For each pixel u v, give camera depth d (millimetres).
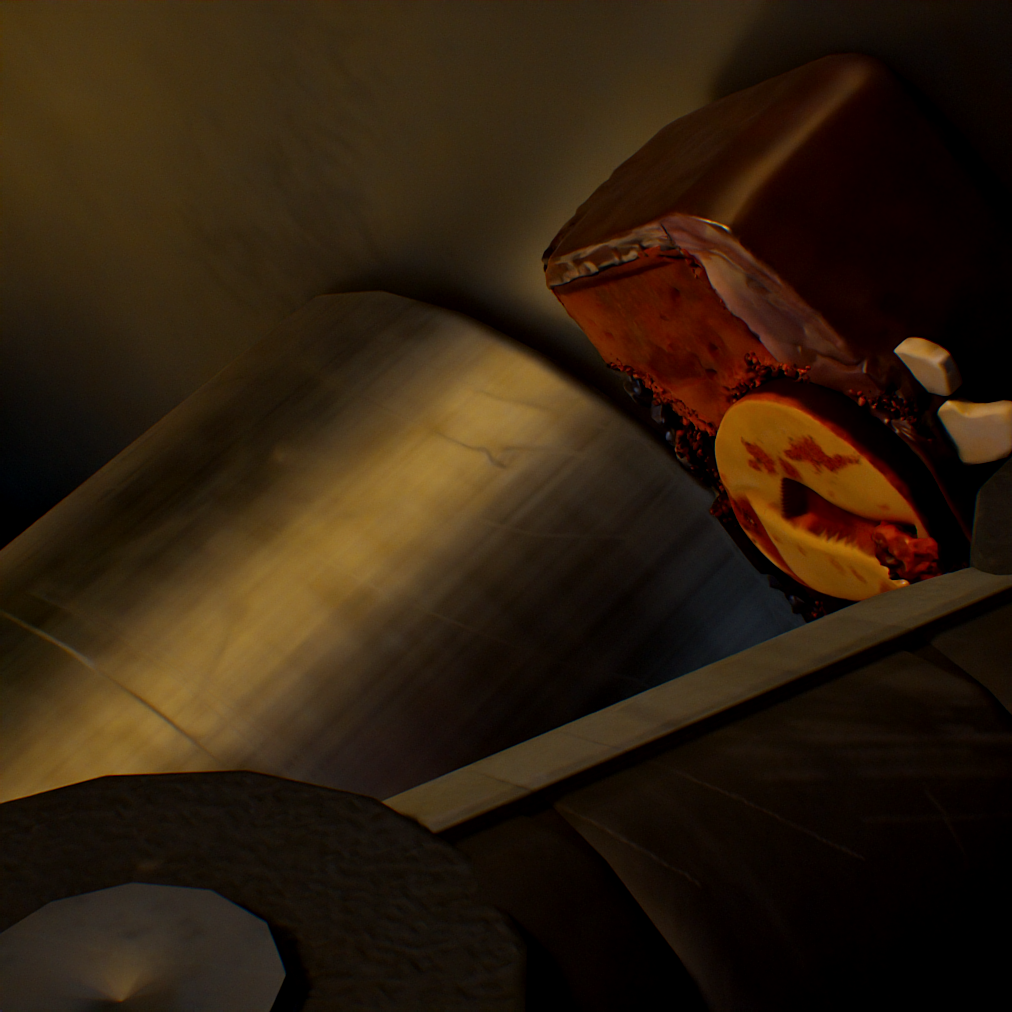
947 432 127
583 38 152
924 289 128
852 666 65
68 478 279
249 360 191
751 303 128
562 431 174
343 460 174
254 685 163
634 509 172
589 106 156
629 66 150
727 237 126
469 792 62
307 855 59
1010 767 62
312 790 61
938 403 127
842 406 128
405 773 162
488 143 168
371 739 162
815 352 127
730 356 134
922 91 133
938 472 127
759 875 59
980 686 64
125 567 172
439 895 58
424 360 180
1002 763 62
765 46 140
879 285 127
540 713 166
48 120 216
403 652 165
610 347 142
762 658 67
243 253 207
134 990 55
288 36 177
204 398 189
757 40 140
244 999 54
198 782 62
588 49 152
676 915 58
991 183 134
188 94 194
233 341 220
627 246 133
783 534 136
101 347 244
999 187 134
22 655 168
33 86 213
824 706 63
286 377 184
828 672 65
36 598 173
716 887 58
